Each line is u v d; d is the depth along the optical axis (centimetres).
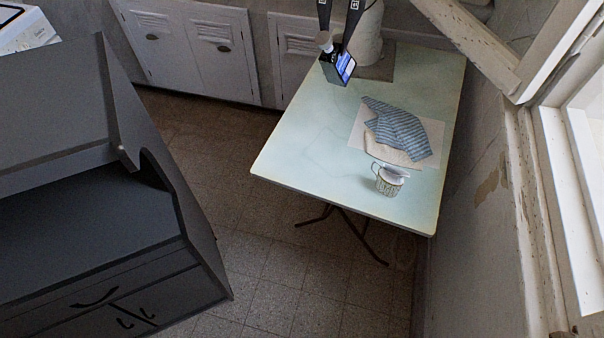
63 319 96.4
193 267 107.1
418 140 107.1
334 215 177.1
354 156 106.3
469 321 90.8
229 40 171.3
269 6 152.6
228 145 205.8
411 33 143.2
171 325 140.9
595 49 63.3
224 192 186.2
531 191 68.2
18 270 86.0
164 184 100.8
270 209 179.6
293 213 178.1
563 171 65.3
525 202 68.1
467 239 104.7
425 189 98.9
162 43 185.8
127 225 93.0
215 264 127.5
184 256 98.6
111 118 62.3
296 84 183.8
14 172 55.4
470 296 93.5
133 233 91.6
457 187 123.5
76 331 105.6
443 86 125.0
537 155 71.3
